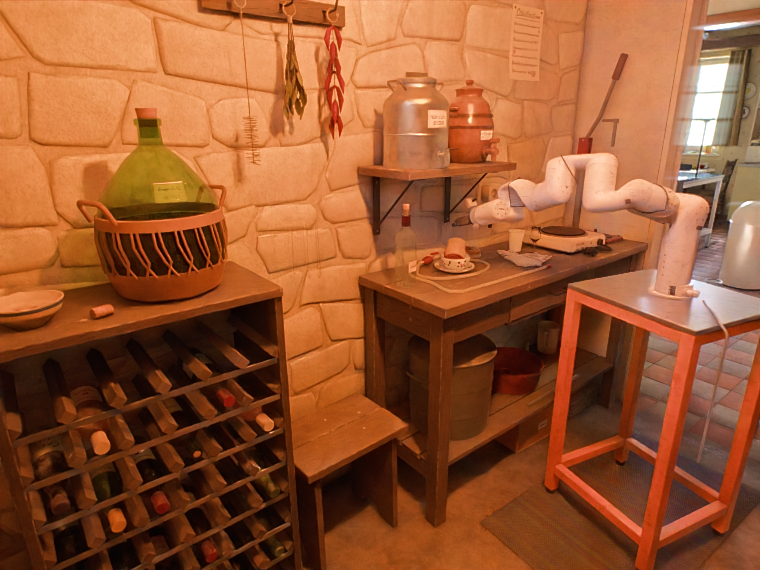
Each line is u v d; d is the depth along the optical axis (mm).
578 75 2345
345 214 1692
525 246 2181
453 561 1621
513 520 1778
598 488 1930
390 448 1664
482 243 2207
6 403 1022
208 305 1108
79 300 1138
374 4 1569
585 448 1951
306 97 1397
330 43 1513
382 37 1617
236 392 1276
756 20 3350
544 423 2221
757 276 4143
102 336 985
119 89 1188
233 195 1429
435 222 1979
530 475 2013
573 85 2340
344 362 1853
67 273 1220
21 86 1080
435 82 1531
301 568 1512
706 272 4700
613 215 2371
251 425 1512
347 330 1824
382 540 1705
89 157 1185
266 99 1430
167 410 1212
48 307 965
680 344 1322
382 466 1726
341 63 1547
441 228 2017
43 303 1044
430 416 1645
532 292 1778
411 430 1897
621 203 1352
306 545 1605
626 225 2332
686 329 1301
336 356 1823
